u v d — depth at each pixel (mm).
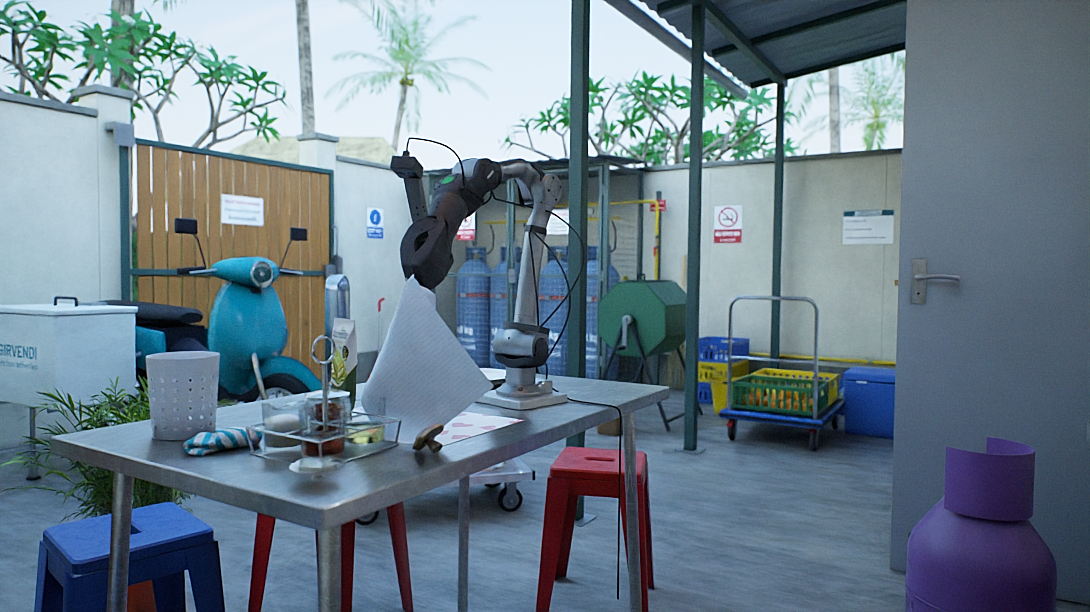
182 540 1524
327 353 3857
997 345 2303
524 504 3140
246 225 5200
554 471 2086
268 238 5376
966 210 2330
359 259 6255
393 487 944
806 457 4002
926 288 2389
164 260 4685
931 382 2391
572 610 2158
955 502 1670
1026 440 2276
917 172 2390
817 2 4409
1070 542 2233
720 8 4321
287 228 5505
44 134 4136
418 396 1176
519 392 1495
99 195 4403
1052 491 2250
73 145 4269
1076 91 2190
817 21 4628
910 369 2418
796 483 3500
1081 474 2215
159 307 3743
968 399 2344
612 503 3166
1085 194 2188
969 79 2315
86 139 4330
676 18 4429
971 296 2331
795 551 2638
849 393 4588
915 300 2400
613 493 2052
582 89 2855
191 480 980
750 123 9438
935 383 2386
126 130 4408
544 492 3314
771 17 4566
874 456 4039
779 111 5675
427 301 1153
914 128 2390
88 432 1217
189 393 1164
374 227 6393
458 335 6916
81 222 4320
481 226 7454
